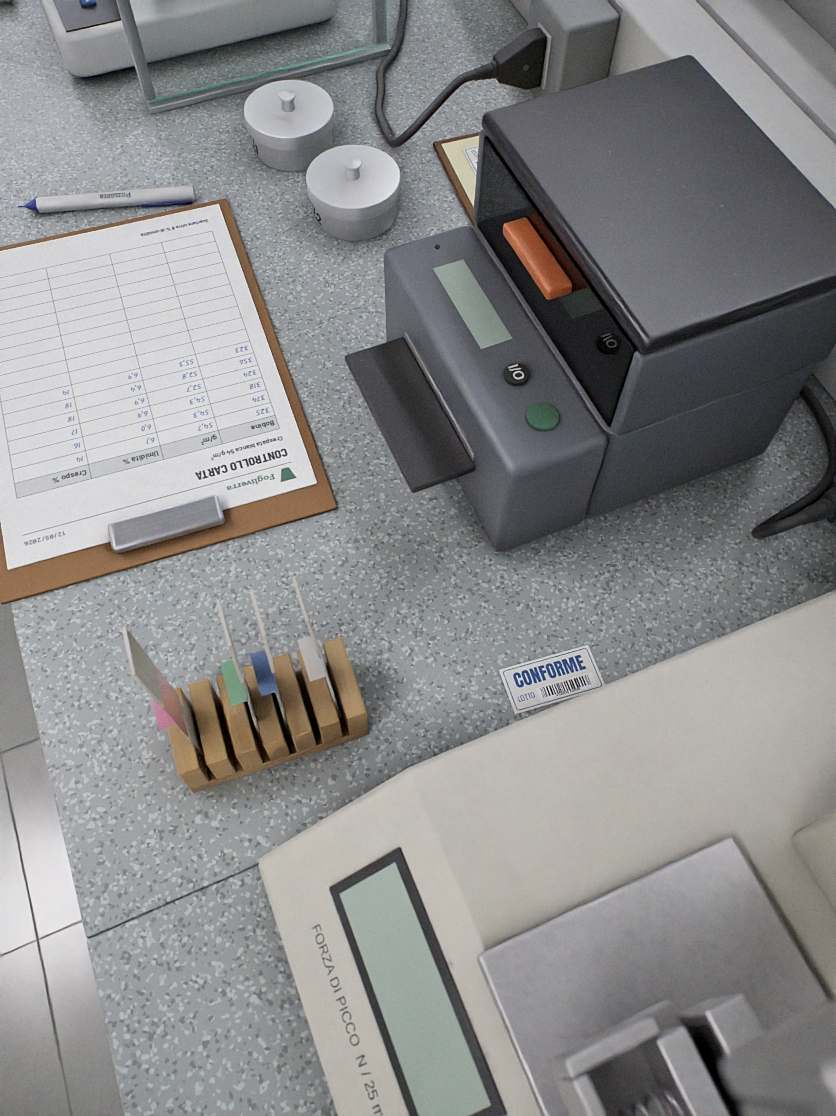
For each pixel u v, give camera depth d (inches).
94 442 25.22
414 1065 15.69
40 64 33.63
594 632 22.67
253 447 25.17
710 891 15.85
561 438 20.72
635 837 16.59
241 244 29.09
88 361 26.63
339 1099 16.23
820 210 19.81
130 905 19.51
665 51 27.95
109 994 18.69
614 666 22.22
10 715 58.34
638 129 21.11
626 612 22.94
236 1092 17.87
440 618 22.83
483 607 22.99
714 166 20.50
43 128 31.91
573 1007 14.96
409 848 16.76
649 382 19.27
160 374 26.42
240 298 27.89
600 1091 12.63
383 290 28.32
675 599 23.13
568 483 21.66
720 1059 12.05
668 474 23.55
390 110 32.56
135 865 19.90
